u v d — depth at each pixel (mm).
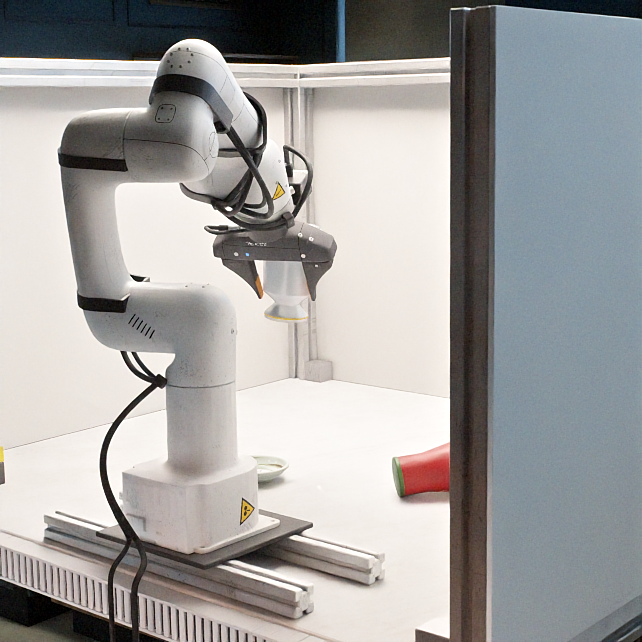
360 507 1652
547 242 1127
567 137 1136
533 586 1166
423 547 1497
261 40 9471
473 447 1103
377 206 2312
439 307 2253
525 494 1139
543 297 1131
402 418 2123
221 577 1353
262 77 2280
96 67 1980
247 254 1672
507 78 1053
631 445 1292
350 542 1519
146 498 1411
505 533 1119
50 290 2002
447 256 2227
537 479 1153
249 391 2345
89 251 1396
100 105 2044
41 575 1493
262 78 2280
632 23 1210
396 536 1537
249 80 2242
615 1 7745
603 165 1192
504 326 1085
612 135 1200
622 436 1275
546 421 1156
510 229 1078
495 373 1081
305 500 1685
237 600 1344
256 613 1310
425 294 2269
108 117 1348
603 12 7804
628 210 1239
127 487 1431
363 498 1690
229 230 1609
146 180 1357
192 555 1377
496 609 1119
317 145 2385
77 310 2047
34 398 1998
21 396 1979
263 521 1472
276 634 1263
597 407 1228
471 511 1124
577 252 1170
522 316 1106
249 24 9355
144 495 1413
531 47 1076
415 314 2289
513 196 1077
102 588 1421
